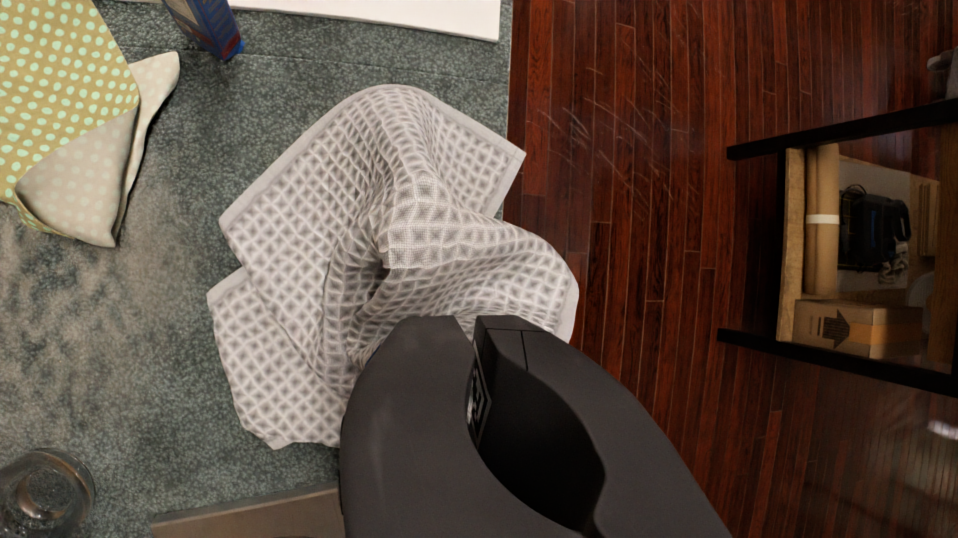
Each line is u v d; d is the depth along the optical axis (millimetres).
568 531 74
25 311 260
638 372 1406
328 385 297
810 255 1226
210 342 296
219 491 300
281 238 297
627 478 85
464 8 327
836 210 1187
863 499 1816
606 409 102
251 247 288
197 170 289
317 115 309
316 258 301
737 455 1553
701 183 1444
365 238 231
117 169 254
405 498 77
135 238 279
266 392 294
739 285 1509
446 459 85
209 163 291
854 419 1753
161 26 276
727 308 1498
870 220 1248
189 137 286
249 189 293
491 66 341
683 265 1436
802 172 1256
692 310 1454
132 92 265
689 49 1416
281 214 299
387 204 218
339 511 309
